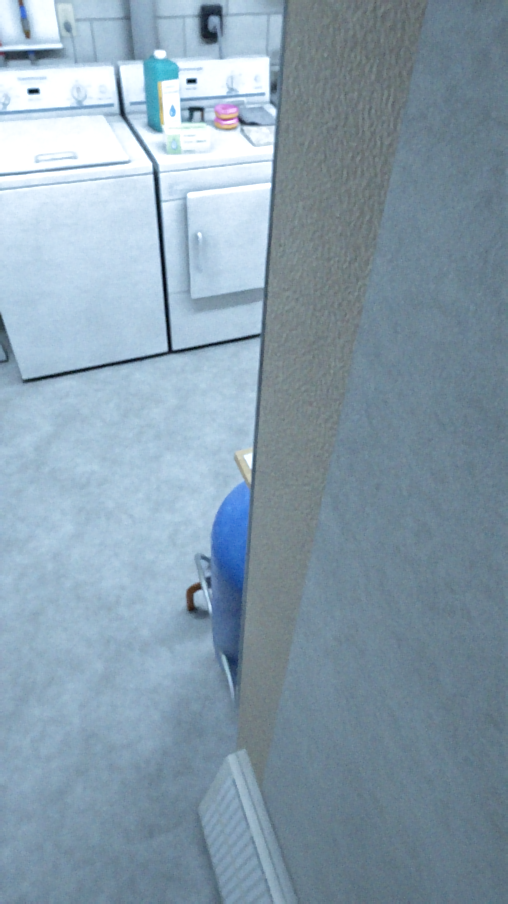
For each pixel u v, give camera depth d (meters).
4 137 2.215
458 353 0.271
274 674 0.815
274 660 0.793
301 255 0.406
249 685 1.031
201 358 2.835
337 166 0.332
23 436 2.428
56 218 2.180
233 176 2.315
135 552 2.060
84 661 1.784
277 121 0.428
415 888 0.492
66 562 2.021
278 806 1.048
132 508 2.193
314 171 0.359
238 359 2.841
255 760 1.178
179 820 1.508
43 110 2.407
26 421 2.489
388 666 0.434
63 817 1.502
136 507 2.197
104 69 2.408
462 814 0.378
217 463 2.367
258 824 1.177
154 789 1.554
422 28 0.243
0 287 2.288
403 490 0.350
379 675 0.454
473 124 0.229
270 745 0.977
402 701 0.425
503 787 0.324
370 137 0.296
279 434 0.544
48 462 2.334
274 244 0.446
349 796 0.611
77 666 1.773
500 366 0.247
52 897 1.389
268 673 0.852
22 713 1.673
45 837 1.471
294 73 0.354
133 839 1.475
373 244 0.317
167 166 2.194
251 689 1.022
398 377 0.325
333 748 0.624
